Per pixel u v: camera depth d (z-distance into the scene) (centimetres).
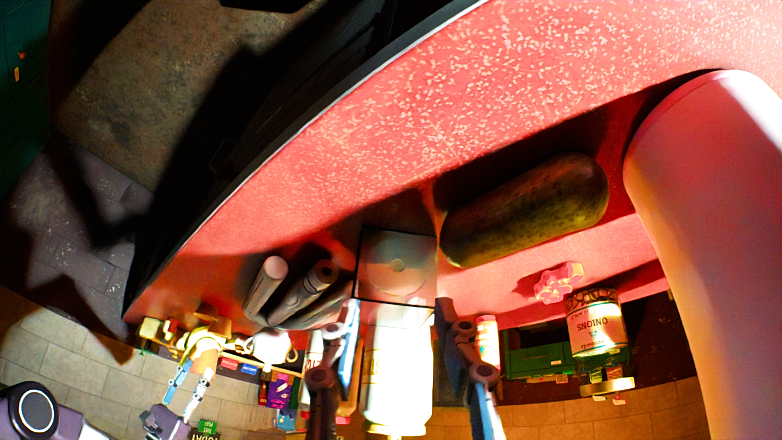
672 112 12.7
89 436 29.5
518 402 195.8
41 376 87.8
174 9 79.6
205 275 44.8
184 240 37.0
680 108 12.1
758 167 7.9
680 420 116.3
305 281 35.2
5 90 58.5
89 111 115.2
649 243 27.3
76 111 114.0
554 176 17.0
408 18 45.6
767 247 7.1
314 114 19.0
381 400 44.5
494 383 13.1
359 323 21.0
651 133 14.2
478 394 12.3
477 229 20.9
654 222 14.9
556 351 156.9
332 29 67.7
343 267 36.6
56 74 91.9
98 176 146.0
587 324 34.9
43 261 106.5
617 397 141.8
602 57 12.8
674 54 11.3
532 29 12.5
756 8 7.1
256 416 188.0
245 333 84.0
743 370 7.2
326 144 20.4
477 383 13.0
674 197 12.7
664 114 13.2
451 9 13.5
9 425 16.1
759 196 7.8
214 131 131.9
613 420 145.8
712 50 10.2
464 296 41.9
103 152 143.2
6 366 72.7
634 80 13.4
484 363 14.2
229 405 175.7
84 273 126.6
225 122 127.2
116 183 156.3
